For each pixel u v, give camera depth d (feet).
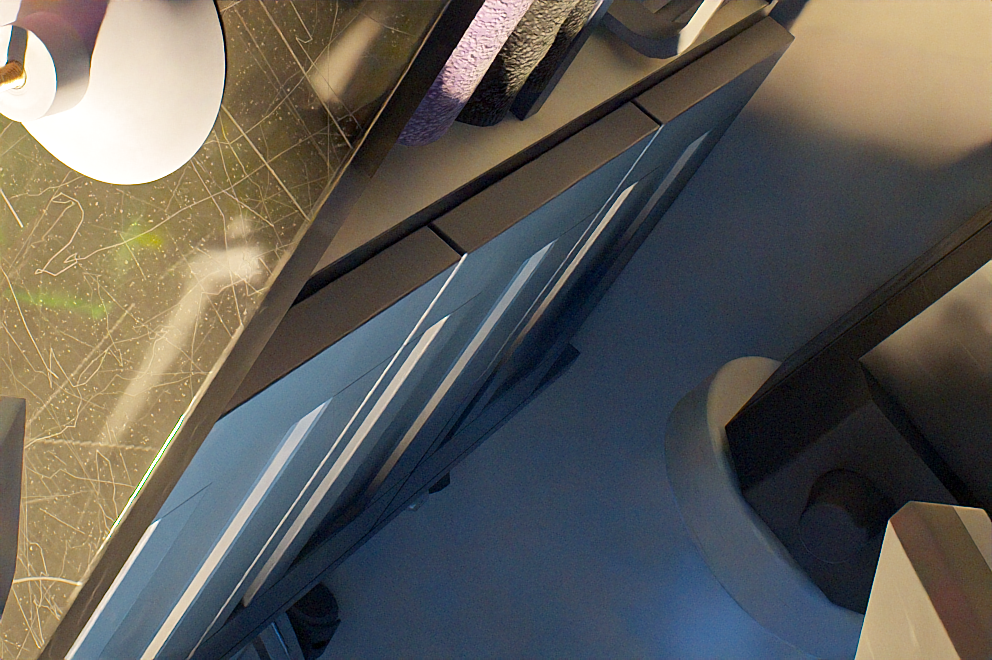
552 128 3.024
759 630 4.663
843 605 3.781
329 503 3.183
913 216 4.252
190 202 1.823
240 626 3.301
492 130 2.923
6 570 0.610
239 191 1.793
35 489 2.002
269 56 1.743
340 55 1.708
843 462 3.692
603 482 4.776
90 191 1.878
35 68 1.704
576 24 2.827
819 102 4.296
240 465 2.543
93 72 1.737
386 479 3.515
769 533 3.874
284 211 1.774
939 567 0.576
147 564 2.386
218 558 2.762
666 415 4.652
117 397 1.921
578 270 3.679
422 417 3.435
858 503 3.615
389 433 3.338
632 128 3.243
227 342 1.839
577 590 4.883
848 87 4.257
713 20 3.681
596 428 4.751
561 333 4.123
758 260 4.449
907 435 3.640
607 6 2.918
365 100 1.706
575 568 4.871
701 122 3.656
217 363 1.852
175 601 2.808
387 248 2.607
